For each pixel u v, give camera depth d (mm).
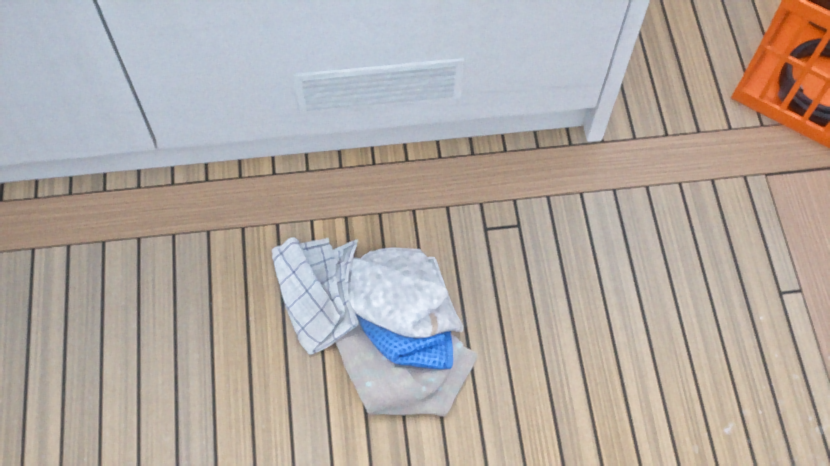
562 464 1311
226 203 1474
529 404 1345
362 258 1414
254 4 1148
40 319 1392
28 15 1118
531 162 1510
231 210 1469
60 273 1422
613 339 1387
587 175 1501
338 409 1340
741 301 1414
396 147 1519
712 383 1361
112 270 1425
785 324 1400
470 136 1526
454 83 1329
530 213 1472
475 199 1481
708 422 1337
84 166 1472
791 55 1554
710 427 1334
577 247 1448
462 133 1516
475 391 1353
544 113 1492
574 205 1479
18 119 1294
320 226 1459
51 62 1198
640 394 1353
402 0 1173
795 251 1449
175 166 1501
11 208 1467
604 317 1401
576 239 1454
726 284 1425
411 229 1458
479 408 1342
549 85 1371
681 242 1454
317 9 1169
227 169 1499
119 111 1305
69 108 1286
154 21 1153
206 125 1359
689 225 1466
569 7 1222
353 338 1359
